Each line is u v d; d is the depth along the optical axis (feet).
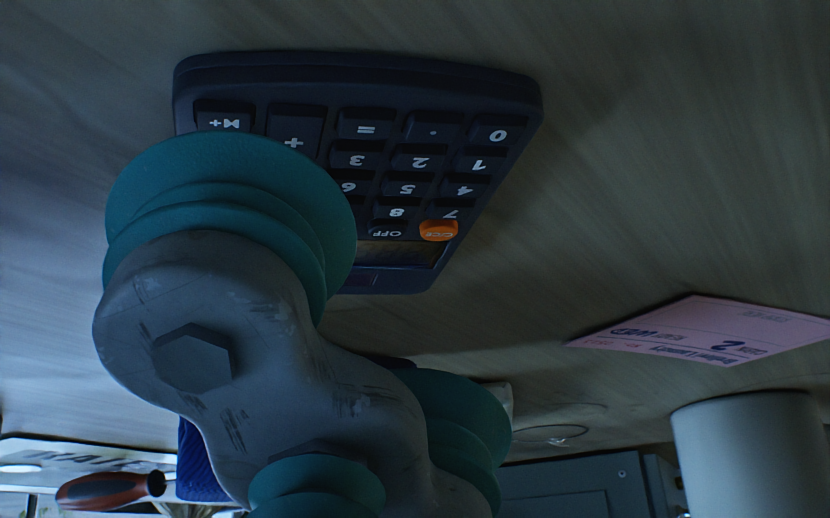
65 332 0.826
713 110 0.505
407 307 0.825
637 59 0.449
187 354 0.268
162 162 0.317
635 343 1.007
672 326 0.945
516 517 1.917
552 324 0.916
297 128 0.430
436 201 0.533
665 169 0.576
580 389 1.256
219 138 0.314
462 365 1.064
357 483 0.293
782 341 1.040
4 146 0.488
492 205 0.612
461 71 0.431
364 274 0.657
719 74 0.468
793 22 0.427
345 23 0.403
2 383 0.994
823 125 0.532
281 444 0.305
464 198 0.554
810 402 1.367
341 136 0.441
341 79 0.409
